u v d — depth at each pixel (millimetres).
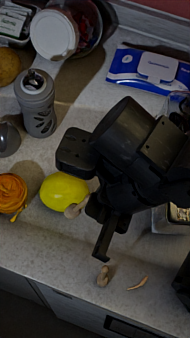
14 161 872
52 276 784
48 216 829
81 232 818
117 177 492
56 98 934
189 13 935
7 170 864
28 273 785
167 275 792
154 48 996
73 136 482
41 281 780
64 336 1568
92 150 476
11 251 800
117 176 493
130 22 997
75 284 780
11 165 868
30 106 775
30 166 869
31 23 870
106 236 501
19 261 793
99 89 947
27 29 953
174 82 922
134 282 785
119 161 425
